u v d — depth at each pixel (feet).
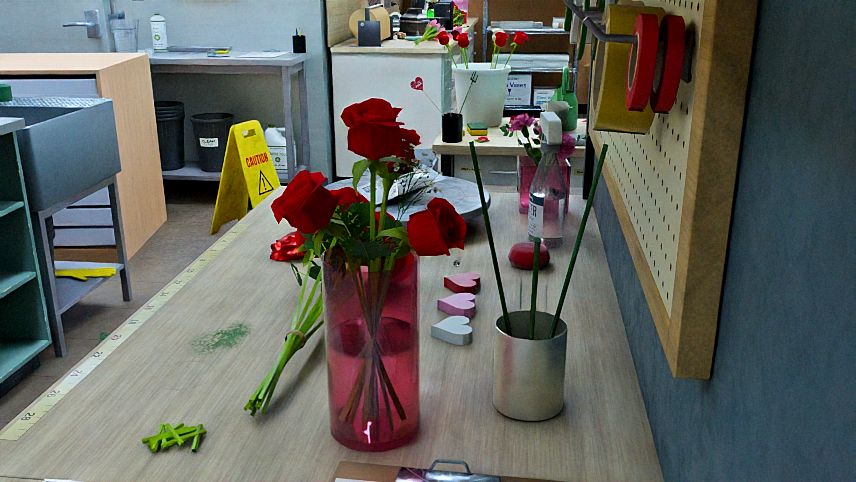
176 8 16.260
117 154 10.920
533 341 2.791
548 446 2.754
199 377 3.221
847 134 1.210
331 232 2.540
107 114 10.618
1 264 9.330
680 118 2.088
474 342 3.516
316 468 2.636
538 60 24.416
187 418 2.929
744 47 1.714
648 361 2.942
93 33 16.231
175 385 3.160
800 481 1.350
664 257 2.242
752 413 1.636
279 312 3.824
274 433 2.834
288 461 2.674
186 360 3.360
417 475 2.527
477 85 10.681
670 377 2.514
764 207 1.609
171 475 2.602
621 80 2.190
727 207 1.831
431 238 2.471
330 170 17.279
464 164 10.069
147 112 14.266
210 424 2.891
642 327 3.113
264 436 2.816
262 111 16.750
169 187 17.533
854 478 1.138
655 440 2.735
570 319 3.742
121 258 11.384
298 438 2.804
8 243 9.227
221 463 2.664
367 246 2.377
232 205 14.640
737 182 1.819
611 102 2.228
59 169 9.567
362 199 4.011
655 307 2.280
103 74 12.202
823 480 1.251
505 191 17.209
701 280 1.895
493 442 2.778
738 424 1.735
